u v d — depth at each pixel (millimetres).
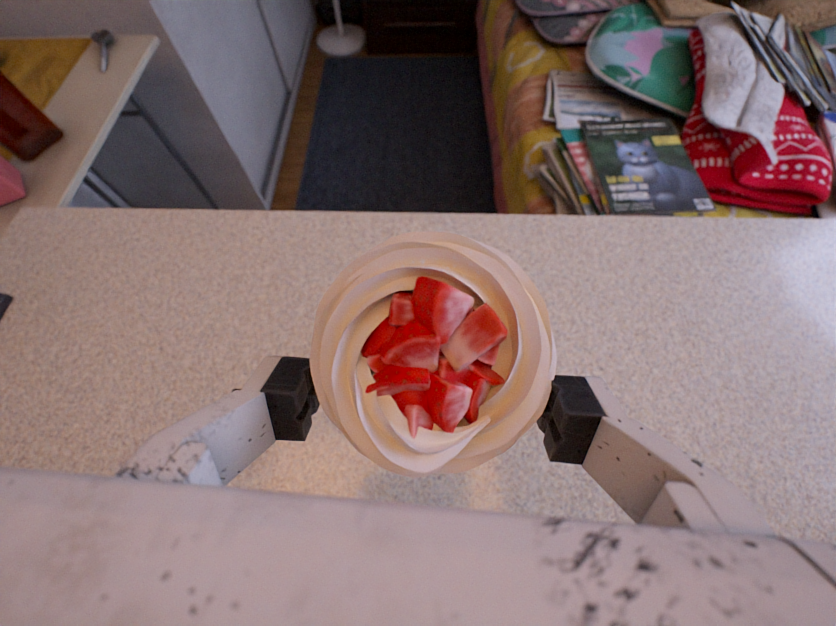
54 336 419
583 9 1111
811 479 332
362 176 1623
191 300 434
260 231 477
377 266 86
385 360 81
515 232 464
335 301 88
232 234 476
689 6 985
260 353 402
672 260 439
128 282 448
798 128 806
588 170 786
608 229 462
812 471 335
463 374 85
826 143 833
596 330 402
